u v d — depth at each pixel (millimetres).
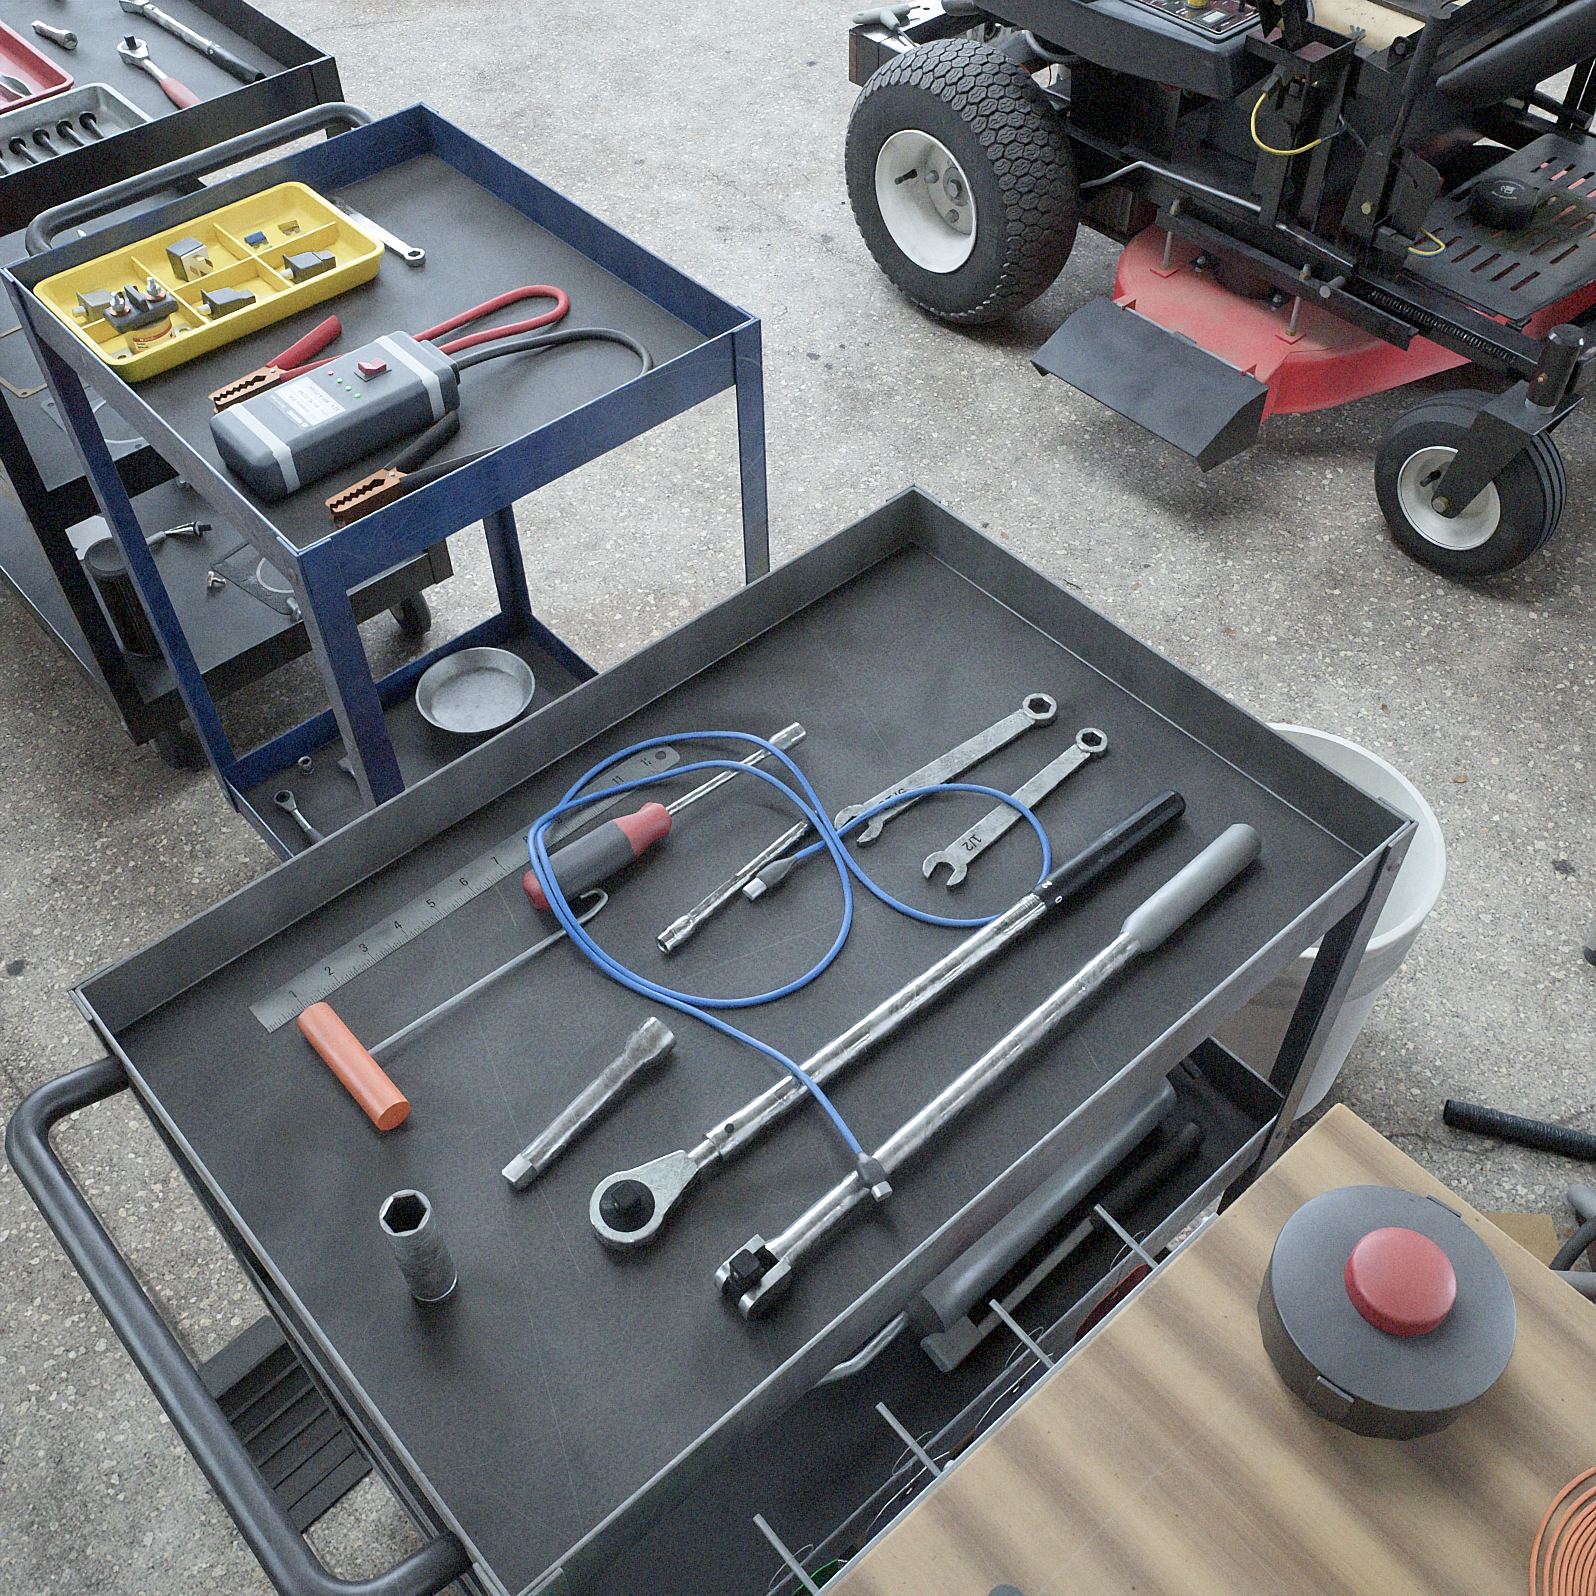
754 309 2910
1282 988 1601
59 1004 1980
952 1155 932
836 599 1234
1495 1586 742
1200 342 2479
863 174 2799
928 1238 847
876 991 1005
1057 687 1170
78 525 2364
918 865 1068
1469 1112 1822
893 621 1217
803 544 2499
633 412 1361
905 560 1261
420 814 1072
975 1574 750
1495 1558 750
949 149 2644
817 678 1180
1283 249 2432
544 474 1334
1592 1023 1922
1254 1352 814
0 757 2244
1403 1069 1887
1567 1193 1767
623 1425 837
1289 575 2433
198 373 1446
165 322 1442
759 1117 931
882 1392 1189
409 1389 851
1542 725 2229
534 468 1322
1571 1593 738
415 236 1586
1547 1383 801
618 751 1138
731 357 1403
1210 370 2412
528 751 1109
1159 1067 948
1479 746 2206
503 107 3407
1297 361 2458
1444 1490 770
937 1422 1174
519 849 1082
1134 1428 791
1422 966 1978
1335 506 2533
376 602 2224
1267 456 2615
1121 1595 743
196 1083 972
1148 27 2254
